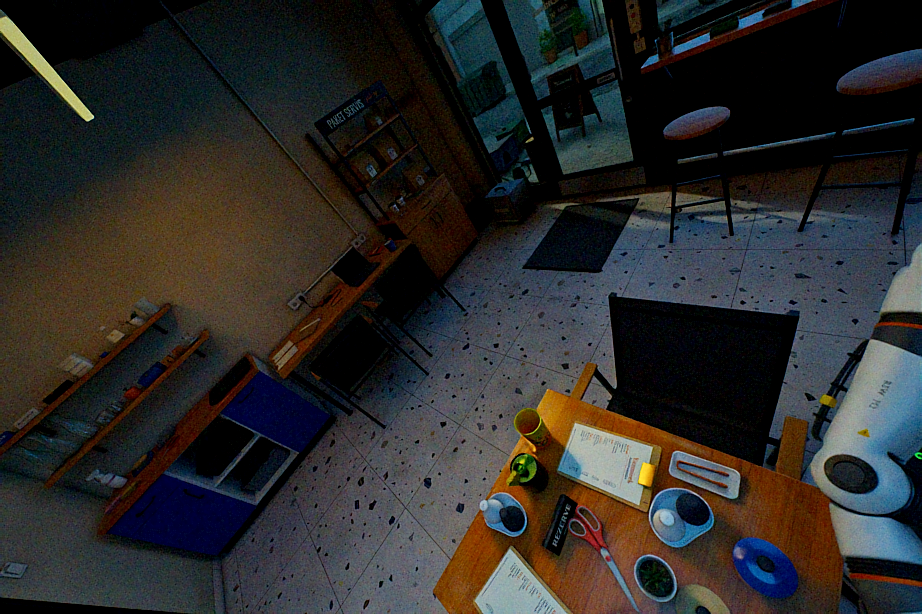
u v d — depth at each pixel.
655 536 0.637
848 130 1.627
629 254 2.275
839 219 1.609
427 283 2.628
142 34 1.856
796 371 1.270
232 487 2.303
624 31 2.001
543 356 2.053
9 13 1.512
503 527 0.800
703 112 1.706
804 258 1.571
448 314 2.976
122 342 1.896
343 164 2.865
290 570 1.896
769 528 0.558
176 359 2.115
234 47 2.182
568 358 1.940
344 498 2.082
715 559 0.568
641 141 2.473
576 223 2.903
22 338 1.714
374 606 1.500
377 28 2.867
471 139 3.495
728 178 2.270
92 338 1.916
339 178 2.861
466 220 3.492
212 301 2.339
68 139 1.725
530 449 0.915
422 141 3.401
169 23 1.932
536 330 2.246
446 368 2.466
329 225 2.867
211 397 2.189
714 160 2.274
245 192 2.380
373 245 3.199
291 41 2.418
